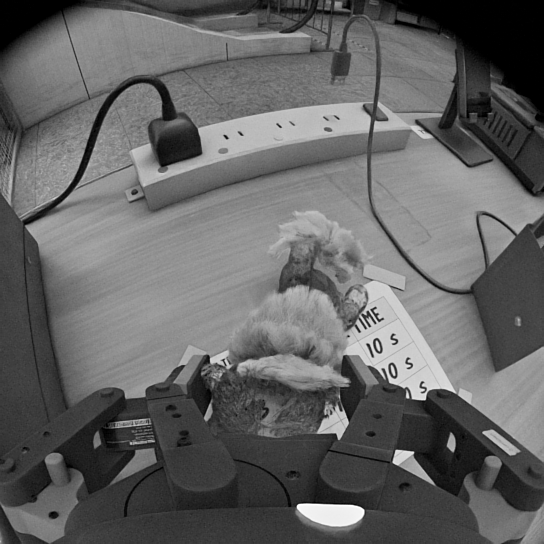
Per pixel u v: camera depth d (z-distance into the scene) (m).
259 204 0.247
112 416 0.101
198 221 0.242
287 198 0.249
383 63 2.157
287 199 0.249
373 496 0.051
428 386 0.194
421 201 0.252
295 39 1.980
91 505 0.058
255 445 0.080
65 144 1.672
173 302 0.219
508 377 0.194
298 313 0.171
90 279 0.227
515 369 0.196
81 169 0.224
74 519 0.054
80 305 0.220
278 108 1.708
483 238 0.235
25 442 0.076
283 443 0.081
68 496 0.068
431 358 0.201
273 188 0.254
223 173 0.242
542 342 0.143
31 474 0.065
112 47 1.571
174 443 0.071
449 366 0.199
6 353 0.136
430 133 0.296
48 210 0.250
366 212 0.245
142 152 0.235
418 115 0.312
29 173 1.593
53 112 1.849
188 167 0.225
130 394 0.198
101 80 1.804
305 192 0.252
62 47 1.372
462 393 0.191
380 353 0.203
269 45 1.998
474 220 0.246
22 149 1.719
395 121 0.255
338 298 0.183
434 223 0.243
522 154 0.250
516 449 0.061
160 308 0.217
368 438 0.069
